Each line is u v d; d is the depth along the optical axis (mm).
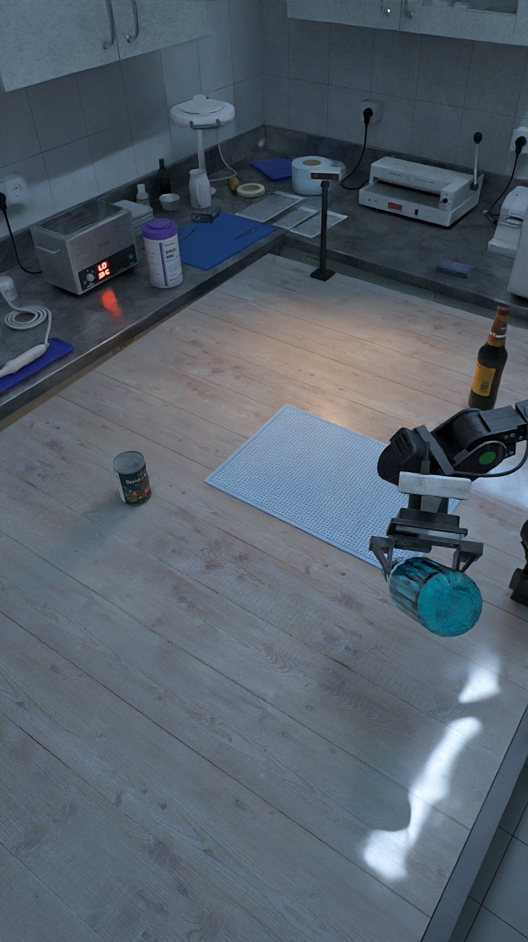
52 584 1282
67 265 2010
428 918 873
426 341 1867
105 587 1275
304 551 1330
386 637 1184
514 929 1618
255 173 2829
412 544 957
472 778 1003
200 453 1546
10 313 2011
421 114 2561
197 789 1000
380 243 2321
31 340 1912
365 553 1320
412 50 2446
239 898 894
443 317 1958
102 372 1788
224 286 2116
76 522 1398
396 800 983
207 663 1154
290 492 1446
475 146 2509
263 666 1148
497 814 968
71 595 1263
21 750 1047
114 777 1015
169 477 1491
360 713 1083
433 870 914
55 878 916
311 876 912
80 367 1863
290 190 2684
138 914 883
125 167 2481
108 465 1523
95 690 1120
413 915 876
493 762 1020
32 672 1147
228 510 1415
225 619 1218
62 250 1981
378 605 1234
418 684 1117
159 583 1280
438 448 910
